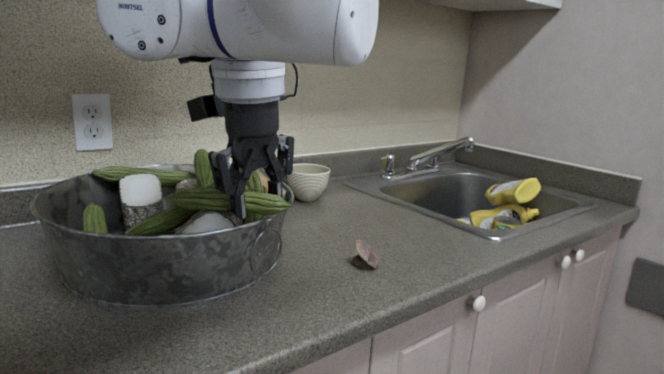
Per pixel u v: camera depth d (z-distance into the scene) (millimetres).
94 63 938
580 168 1403
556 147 1470
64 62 905
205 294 671
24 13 847
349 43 416
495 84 1604
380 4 1365
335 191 1271
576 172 1413
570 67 1407
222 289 686
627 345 1382
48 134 918
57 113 919
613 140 1342
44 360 536
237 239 661
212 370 537
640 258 1317
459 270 837
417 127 1603
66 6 884
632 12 1265
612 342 1414
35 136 905
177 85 1053
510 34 1540
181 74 1052
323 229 991
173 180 924
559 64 1431
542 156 1509
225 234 642
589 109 1381
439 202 1512
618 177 1325
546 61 1460
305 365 608
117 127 995
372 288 752
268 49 446
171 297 651
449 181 1526
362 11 425
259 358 564
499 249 944
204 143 1128
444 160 1711
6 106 864
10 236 858
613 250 1343
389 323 699
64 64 906
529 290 1054
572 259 1166
